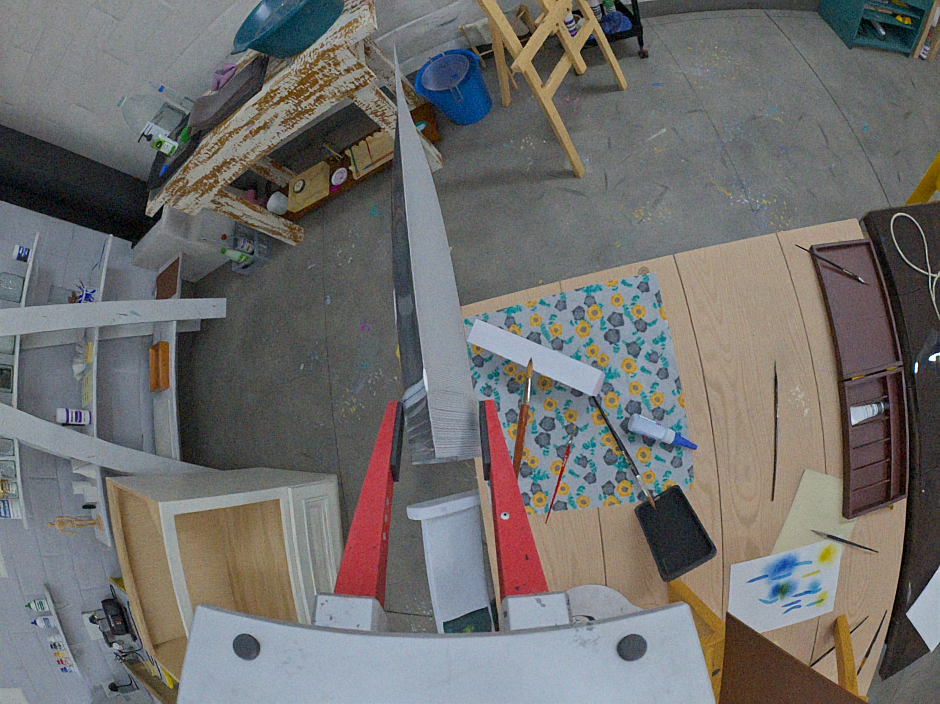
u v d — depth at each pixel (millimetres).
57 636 759
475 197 1570
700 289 559
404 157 165
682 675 55
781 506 466
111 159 1504
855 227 447
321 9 833
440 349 155
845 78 941
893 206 877
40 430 955
